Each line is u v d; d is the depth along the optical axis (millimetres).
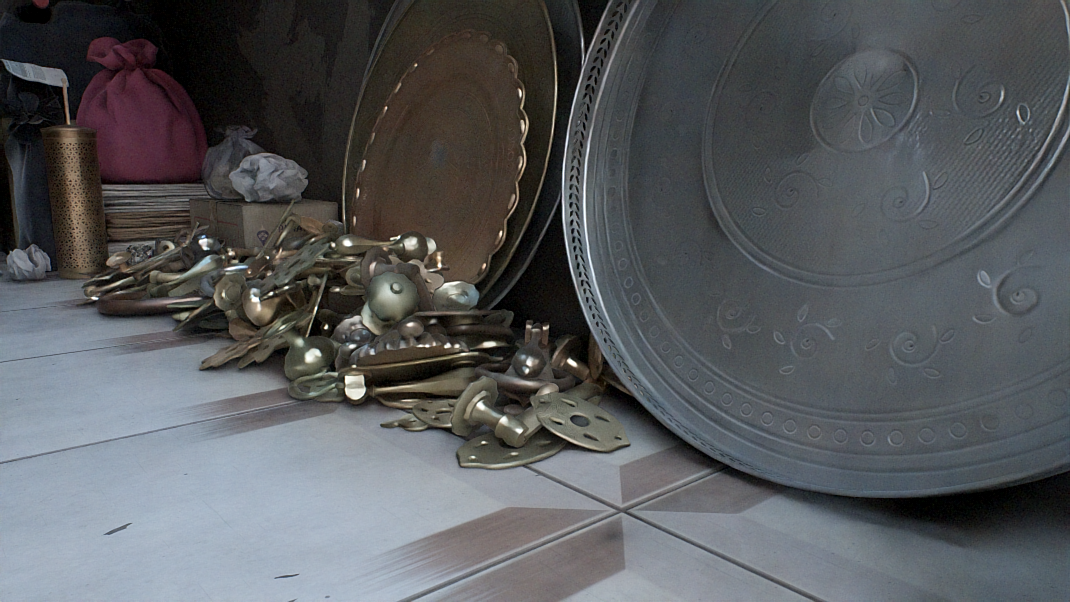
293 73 1665
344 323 848
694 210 723
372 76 1330
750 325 658
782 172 661
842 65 637
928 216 564
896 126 594
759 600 441
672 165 753
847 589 453
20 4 2124
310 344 879
